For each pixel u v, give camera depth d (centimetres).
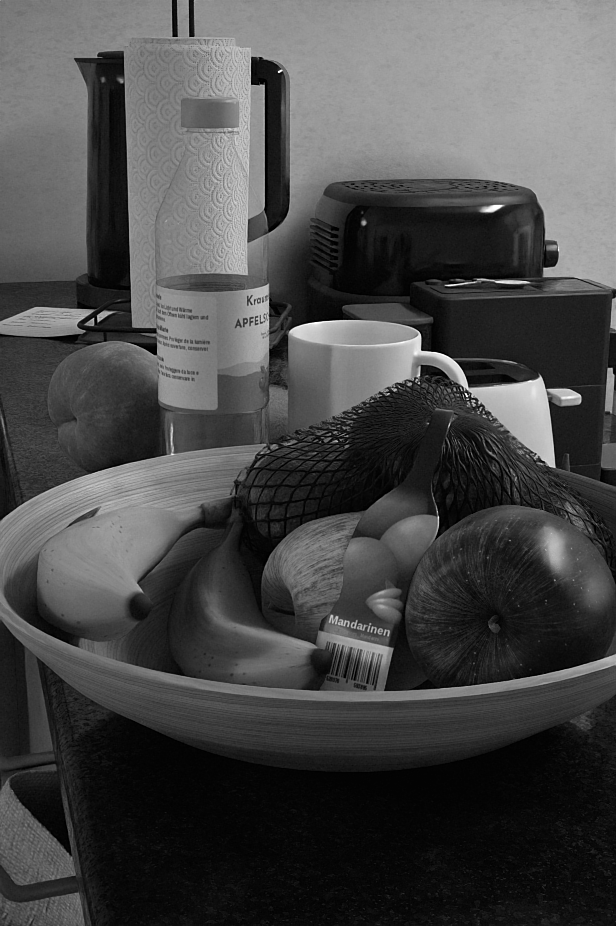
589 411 147.9
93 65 143.6
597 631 49.4
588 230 180.0
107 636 51.2
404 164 171.6
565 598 48.4
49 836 76.1
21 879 78.4
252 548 65.3
